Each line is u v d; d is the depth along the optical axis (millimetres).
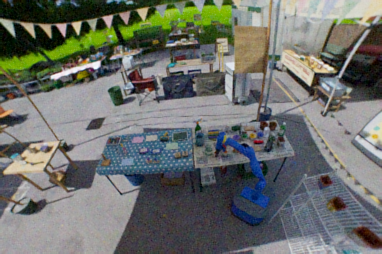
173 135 2210
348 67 4878
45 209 2189
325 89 3197
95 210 2197
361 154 2359
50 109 4982
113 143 2216
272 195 1855
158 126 3530
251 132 2122
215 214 2070
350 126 2907
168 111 3898
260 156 1823
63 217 2088
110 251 1742
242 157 1845
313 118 3235
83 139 3476
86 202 2299
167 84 3986
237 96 3560
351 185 1988
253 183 2023
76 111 4508
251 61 2210
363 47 3895
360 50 3884
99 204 2276
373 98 3603
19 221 2067
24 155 2201
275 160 2583
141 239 1876
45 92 6551
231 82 3500
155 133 2291
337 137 2732
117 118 3924
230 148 1963
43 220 2051
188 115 3707
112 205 2263
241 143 2002
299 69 3964
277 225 1813
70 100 5202
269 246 1637
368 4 2083
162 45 7626
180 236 1889
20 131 4155
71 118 4249
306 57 4017
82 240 1836
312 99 3732
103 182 2585
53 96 5894
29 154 2207
